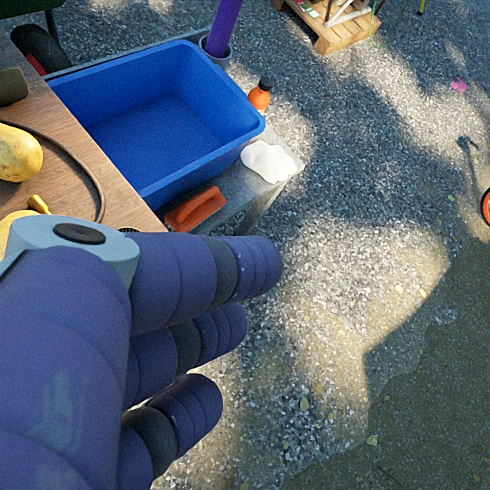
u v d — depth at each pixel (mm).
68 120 689
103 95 1016
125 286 56
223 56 1196
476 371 1721
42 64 1293
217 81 1085
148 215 660
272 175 1180
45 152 650
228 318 106
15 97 646
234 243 89
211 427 107
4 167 562
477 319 1848
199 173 1016
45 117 677
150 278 63
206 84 1114
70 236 56
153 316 66
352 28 2396
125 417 94
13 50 715
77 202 631
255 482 1265
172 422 97
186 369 94
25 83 642
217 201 1057
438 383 1635
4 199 596
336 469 1360
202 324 99
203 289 74
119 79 1015
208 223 1070
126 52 1100
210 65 1080
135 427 91
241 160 1199
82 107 996
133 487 82
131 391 79
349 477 1362
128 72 1020
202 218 1024
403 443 1477
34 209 591
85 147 677
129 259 57
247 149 1192
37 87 698
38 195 615
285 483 1291
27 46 1303
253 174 1190
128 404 80
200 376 112
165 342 86
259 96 1146
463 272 1948
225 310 107
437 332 1742
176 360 88
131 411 96
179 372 93
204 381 110
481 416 1633
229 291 84
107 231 65
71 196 632
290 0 2315
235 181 1158
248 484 1255
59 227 58
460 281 1915
